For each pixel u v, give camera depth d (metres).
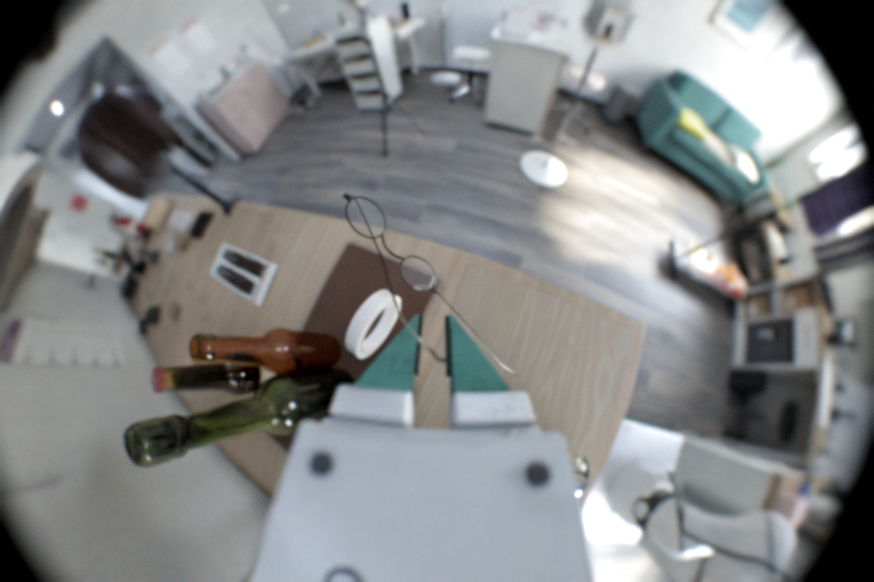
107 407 0.186
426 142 1.522
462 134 1.493
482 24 1.110
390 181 1.479
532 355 0.293
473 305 0.321
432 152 1.488
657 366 0.941
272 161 1.833
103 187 1.072
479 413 0.057
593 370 0.272
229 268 0.421
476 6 0.947
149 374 0.368
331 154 1.667
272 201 1.667
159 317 0.461
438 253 0.346
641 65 0.769
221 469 0.296
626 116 1.304
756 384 0.499
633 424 0.360
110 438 0.149
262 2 0.866
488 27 1.123
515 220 1.277
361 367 0.325
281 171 1.750
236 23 0.861
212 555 0.130
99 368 0.228
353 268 0.360
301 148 1.782
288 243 0.402
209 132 1.462
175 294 0.462
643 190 1.170
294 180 1.674
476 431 0.055
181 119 1.715
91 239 0.717
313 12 1.130
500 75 1.002
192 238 0.497
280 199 1.650
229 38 0.935
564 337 0.290
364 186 1.507
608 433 0.247
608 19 0.272
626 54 0.769
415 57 1.671
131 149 0.152
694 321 0.922
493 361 0.301
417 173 1.460
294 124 1.952
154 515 0.118
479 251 1.271
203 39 0.731
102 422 0.154
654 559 0.295
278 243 0.408
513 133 1.433
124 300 0.543
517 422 0.054
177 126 1.427
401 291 0.339
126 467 0.139
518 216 1.279
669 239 1.065
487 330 0.311
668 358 0.931
